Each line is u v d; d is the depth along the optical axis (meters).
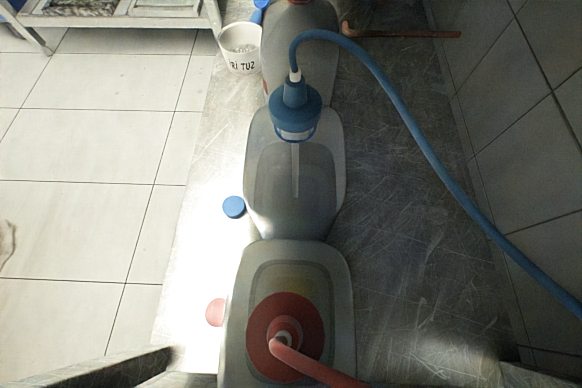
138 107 0.945
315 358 0.159
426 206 0.530
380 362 0.421
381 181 0.555
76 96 0.973
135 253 0.726
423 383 0.409
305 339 0.161
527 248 0.459
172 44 1.083
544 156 0.432
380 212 0.527
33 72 1.029
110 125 0.913
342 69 0.694
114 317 0.660
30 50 1.083
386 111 0.633
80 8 0.896
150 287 0.688
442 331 0.438
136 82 0.997
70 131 0.906
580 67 0.382
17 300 0.680
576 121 0.384
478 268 0.479
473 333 0.436
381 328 0.441
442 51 0.759
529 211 0.457
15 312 0.669
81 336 0.643
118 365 0.308
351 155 0.583
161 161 0.849
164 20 0.908
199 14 0.906
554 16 0.422
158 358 0.398
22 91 0.988
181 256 0.497
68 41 1.102
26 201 0.798
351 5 0.653
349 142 0.598
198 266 0.489
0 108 0.955
